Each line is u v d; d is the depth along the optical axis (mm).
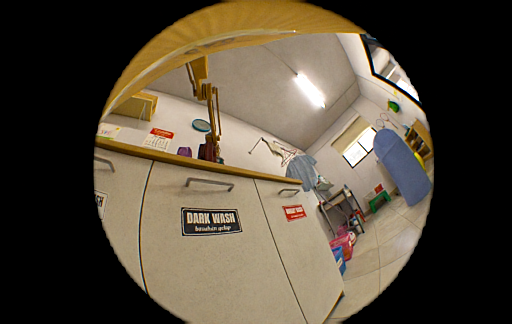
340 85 2007
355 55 1095
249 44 143
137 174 185
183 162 304
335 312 179
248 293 174
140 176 190
